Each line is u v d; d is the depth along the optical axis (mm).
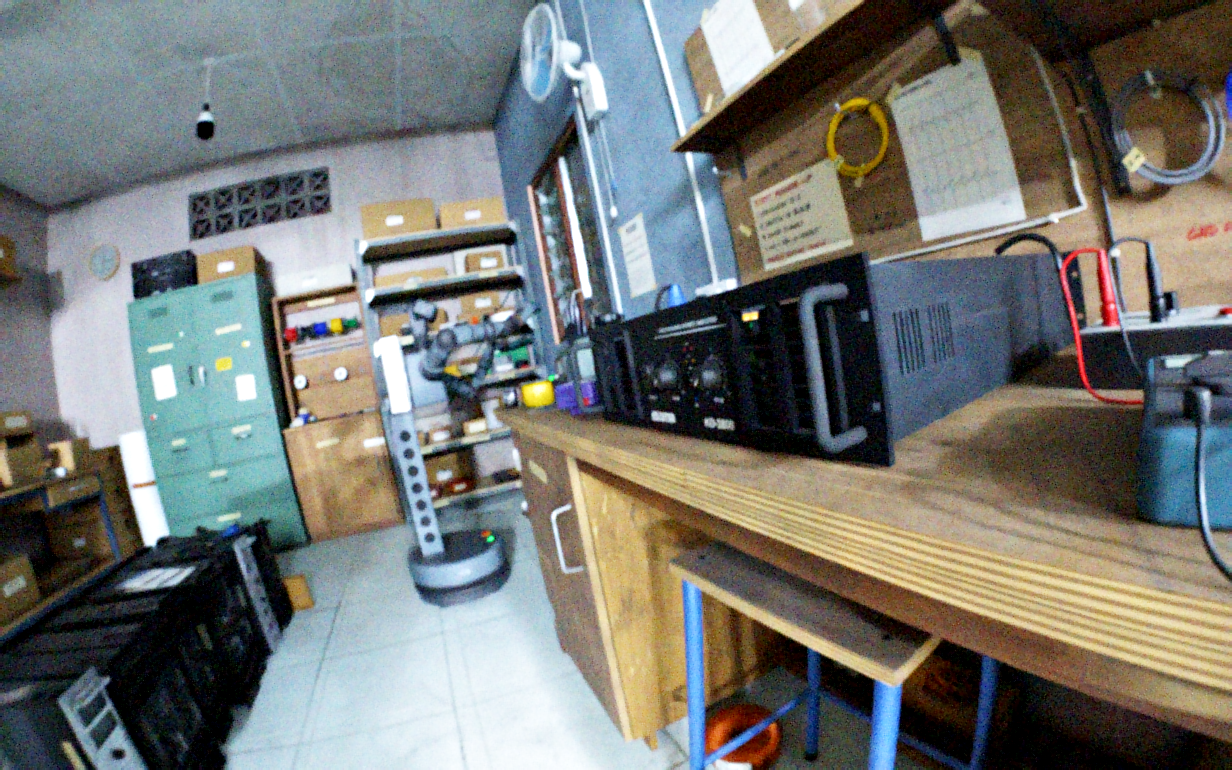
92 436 2689
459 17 2418
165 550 1530
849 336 290
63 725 470
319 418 3376
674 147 1248
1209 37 221
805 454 360
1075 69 364
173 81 2020
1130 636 95
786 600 463
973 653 782
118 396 2791
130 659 705
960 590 173
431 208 3291
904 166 791
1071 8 320
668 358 525
